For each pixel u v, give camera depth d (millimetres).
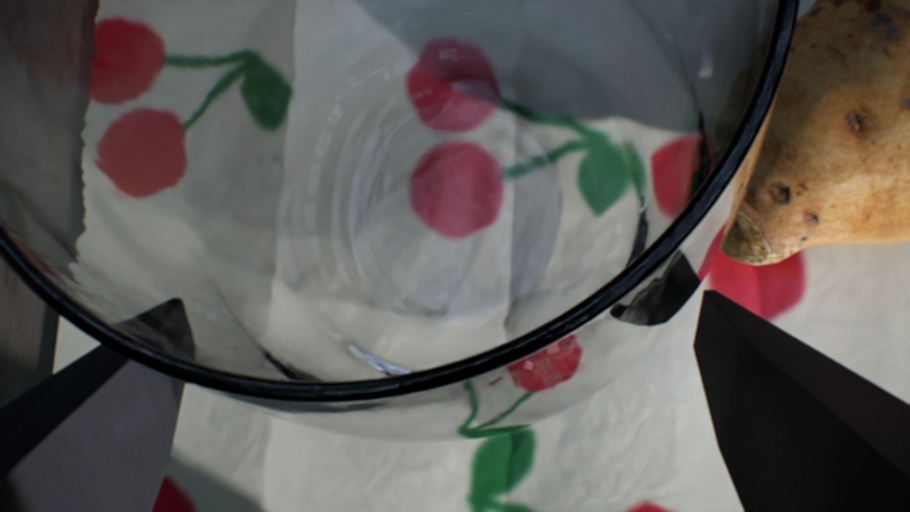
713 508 152
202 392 168
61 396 82
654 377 157
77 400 81
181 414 168
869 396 80
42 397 82
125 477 90
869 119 119
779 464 87
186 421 167
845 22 122
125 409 89
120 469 89
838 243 133
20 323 177
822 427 78
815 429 80
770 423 89
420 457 161
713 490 153
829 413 77
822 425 78
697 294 158
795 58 126
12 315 177
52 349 175
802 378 83
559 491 156
